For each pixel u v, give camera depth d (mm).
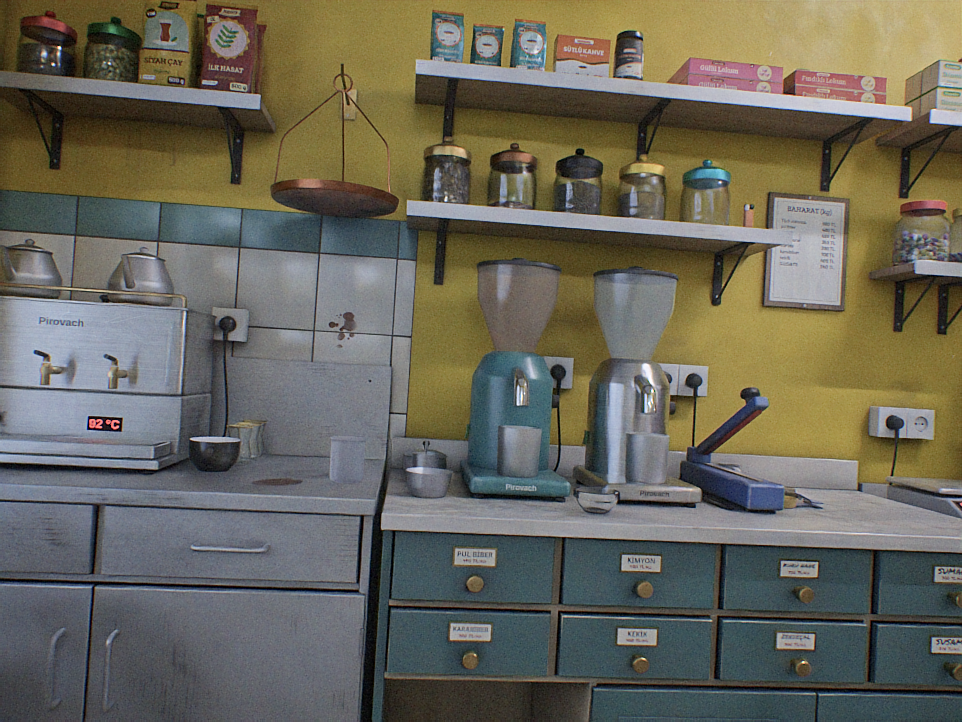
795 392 2033
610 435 1692
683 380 1958
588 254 1987
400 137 1946
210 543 1320
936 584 1424
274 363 1891
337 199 1713
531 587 1351
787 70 2049
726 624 1384
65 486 1281
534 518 1344
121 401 1549
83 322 1545
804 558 1401
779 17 2050
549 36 1989
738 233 1793
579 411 1976
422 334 1941
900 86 2079
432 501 1458
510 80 1749
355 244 1927
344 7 1939
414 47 1954
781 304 2022
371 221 1932
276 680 1326
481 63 1809
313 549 1336
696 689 1385
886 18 2079
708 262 2017
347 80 1936
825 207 2039
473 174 1962
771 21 2048
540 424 1677
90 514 1302
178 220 1887
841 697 1402
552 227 1805
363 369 1911
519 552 1351
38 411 1533
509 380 1653
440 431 1940
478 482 1515
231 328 1839
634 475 1583
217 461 1518
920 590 1421
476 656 1307
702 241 1868
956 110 1873
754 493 1537
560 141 1986
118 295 1587
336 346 1918
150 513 1311
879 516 1602
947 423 2072
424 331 1942
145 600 1308
